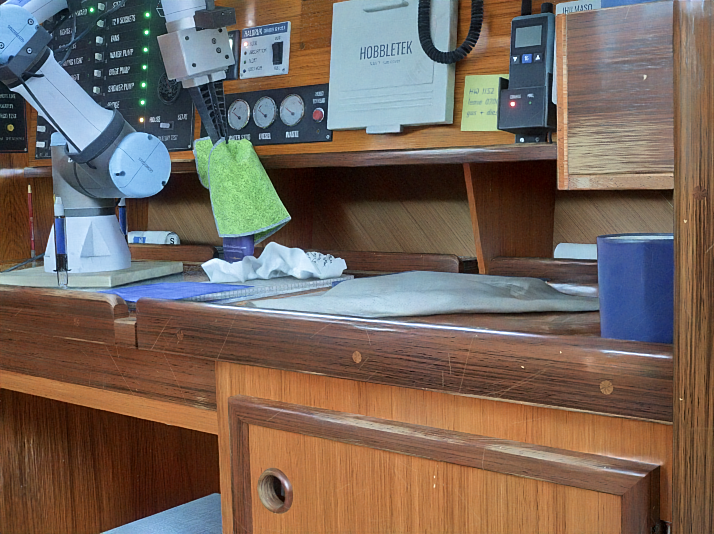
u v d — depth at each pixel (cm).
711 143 61.0
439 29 132.3
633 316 78.7
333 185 187.9
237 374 99.0
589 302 102.7
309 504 92.5
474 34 128.9
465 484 81.0
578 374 72.8
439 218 172.3
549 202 156.9
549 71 120.9
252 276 137.6
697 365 62.8
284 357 91.8
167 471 170.1
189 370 103.6
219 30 145.0
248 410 95.6
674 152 62.8
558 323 96.3
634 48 64.0
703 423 62.9
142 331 104.9
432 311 102.5
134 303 118.2
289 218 148.8
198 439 175.3
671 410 68.5
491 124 130.1
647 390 69.5
